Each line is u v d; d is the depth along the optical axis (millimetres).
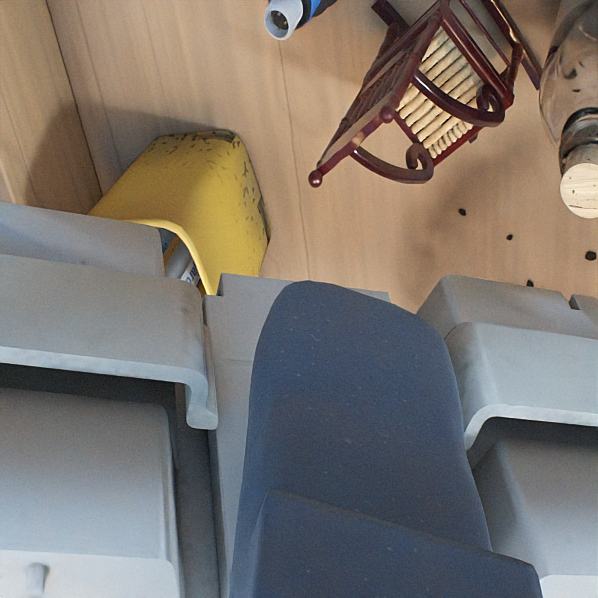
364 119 273
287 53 374
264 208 430
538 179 363
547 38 326
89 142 451
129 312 102
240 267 403
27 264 102
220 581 99
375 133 381
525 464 113
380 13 338
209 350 111
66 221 116
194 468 109
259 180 422
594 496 113
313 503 71
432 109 317
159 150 416
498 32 332
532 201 370
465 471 90
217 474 105
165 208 371
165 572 90
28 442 92
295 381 93
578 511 111
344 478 82
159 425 99
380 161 306
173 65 401
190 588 98
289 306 104
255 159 415
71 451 93
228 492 103
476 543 81
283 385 92
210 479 109
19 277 101
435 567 70
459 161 373
